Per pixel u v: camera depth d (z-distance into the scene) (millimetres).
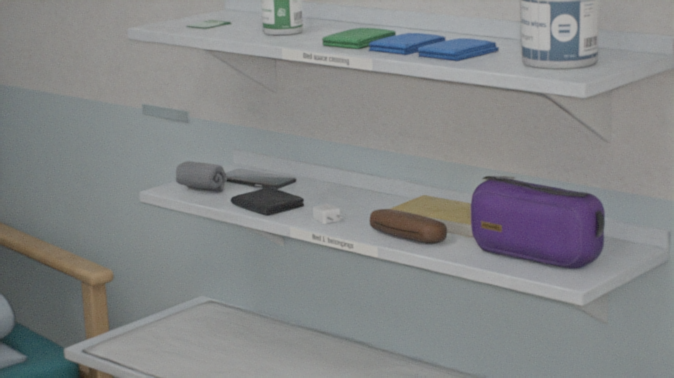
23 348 3264
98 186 3349
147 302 3327
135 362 2818
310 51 2448
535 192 2310
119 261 3361
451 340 2747
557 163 2497
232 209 2688
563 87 2132
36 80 3412
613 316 2493
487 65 2267
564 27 2194
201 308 3096
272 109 2921
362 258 2851
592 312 2456
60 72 3345
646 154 2378
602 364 2531
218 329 2971
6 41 3454
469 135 2608
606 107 2387
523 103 2515
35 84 3418
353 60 2388
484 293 2669
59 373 3198
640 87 2357
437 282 2738
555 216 2266
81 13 3247
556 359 2594
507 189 2332
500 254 2371
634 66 2219
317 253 2930
